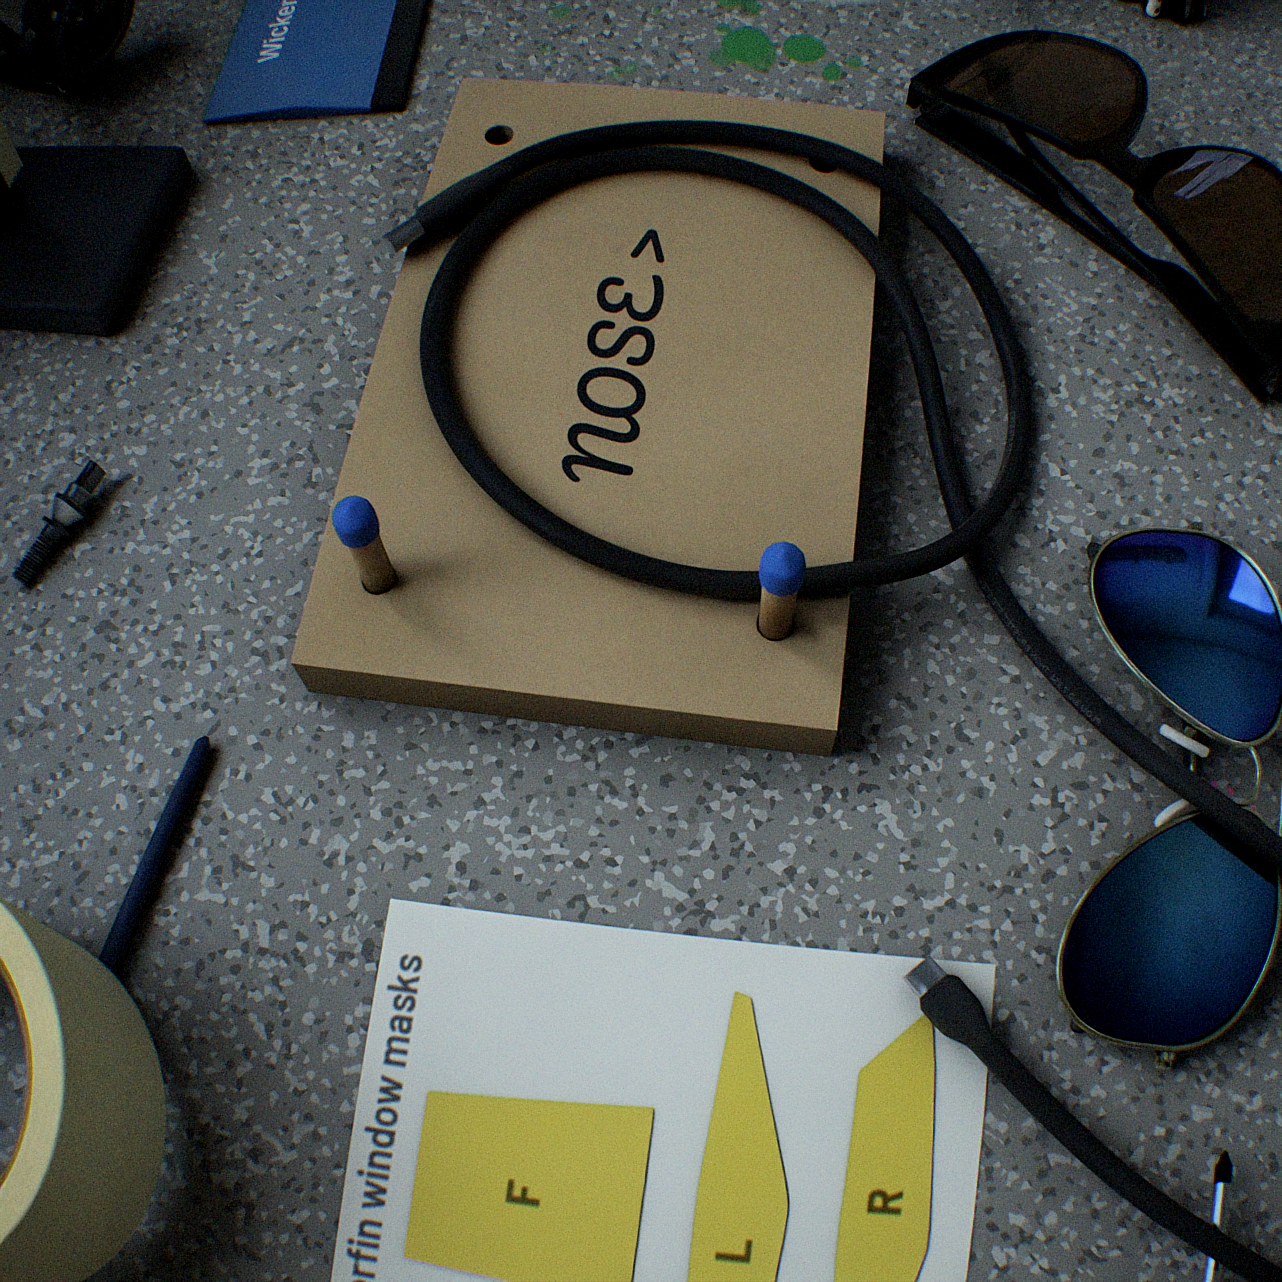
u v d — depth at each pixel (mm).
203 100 447
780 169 401
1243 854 319
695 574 341
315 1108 317
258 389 396
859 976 327
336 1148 313
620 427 366
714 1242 303
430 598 348
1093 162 426
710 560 351
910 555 347
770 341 376
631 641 343
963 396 390
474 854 341
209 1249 303
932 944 330
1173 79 444
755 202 396
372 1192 309
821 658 340
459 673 340
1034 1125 312
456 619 346
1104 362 394
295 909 336
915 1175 308
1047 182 417
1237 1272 278
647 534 354
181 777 345
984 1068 317
